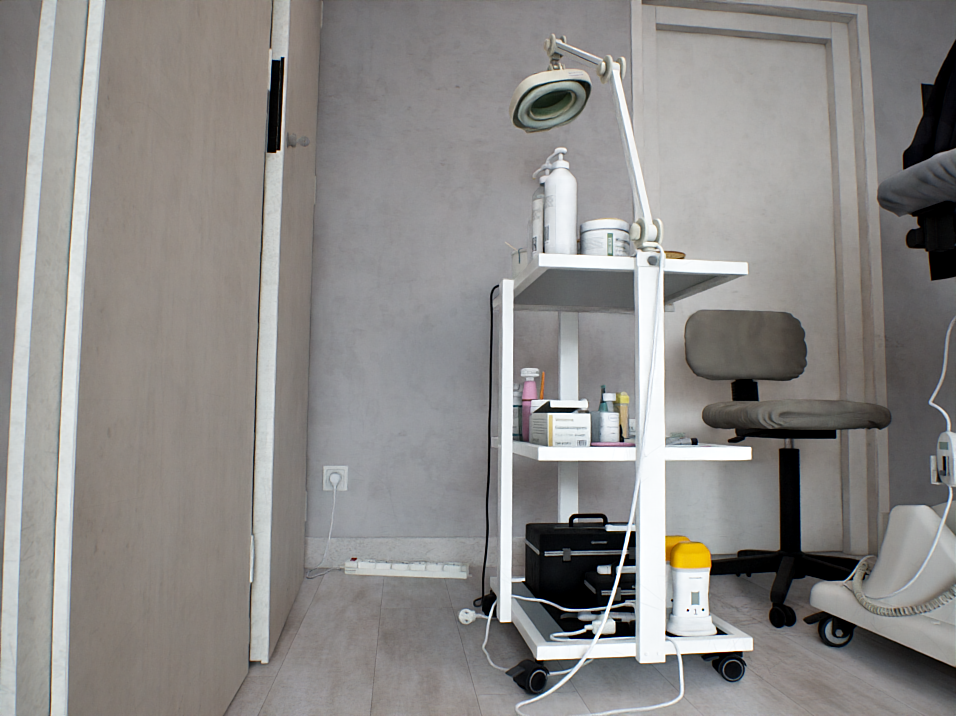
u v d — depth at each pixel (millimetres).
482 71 2586
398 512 2433
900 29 2778
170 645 893
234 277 1217
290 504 1789
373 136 2527
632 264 1391
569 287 1779
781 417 1830
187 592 967
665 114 2751
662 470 1341
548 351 2529
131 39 726
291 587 1838
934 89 1522
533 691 1307
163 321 855
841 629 1564
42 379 593
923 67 2775
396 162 2528
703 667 1456
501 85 2589
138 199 763
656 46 2770
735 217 2747
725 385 2689
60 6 601
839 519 2694
